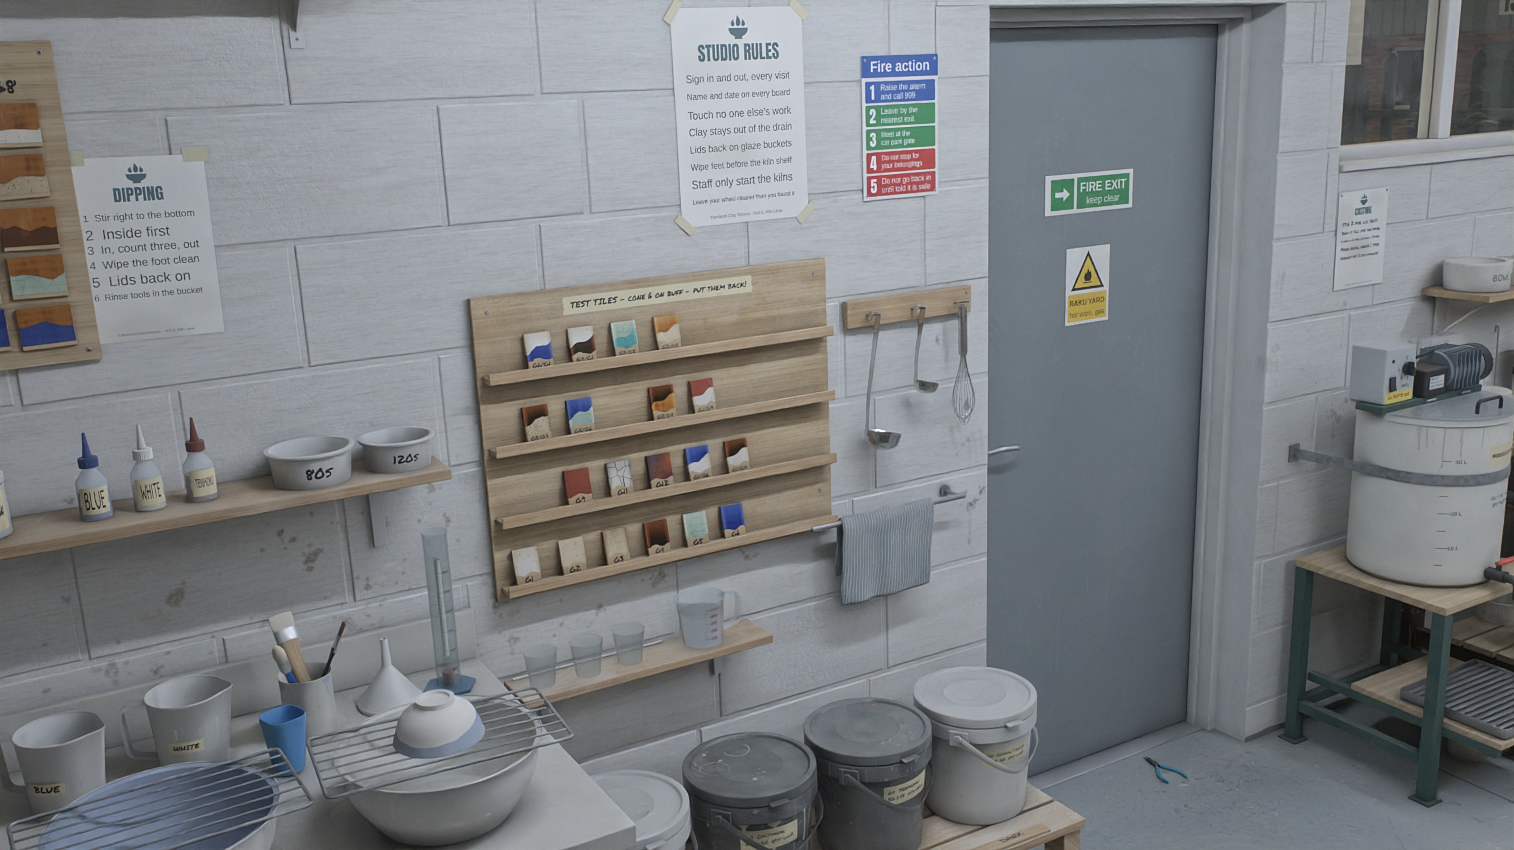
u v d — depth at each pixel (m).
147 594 2.300
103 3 2.091
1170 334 3.687
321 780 1.905
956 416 3.122
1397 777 3.691
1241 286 3.660
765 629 2.969
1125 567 3.783
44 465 2.180
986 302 3.098
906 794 2.813
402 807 1.892
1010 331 3.396
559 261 2.554
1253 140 3.550
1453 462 3.442
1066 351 3.506
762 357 2.804
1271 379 3.654
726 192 2.701
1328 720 3.790
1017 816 3.016
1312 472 3.828
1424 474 3.470
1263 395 3.655
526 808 2.052
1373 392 3.525
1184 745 3.912
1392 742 3.619
